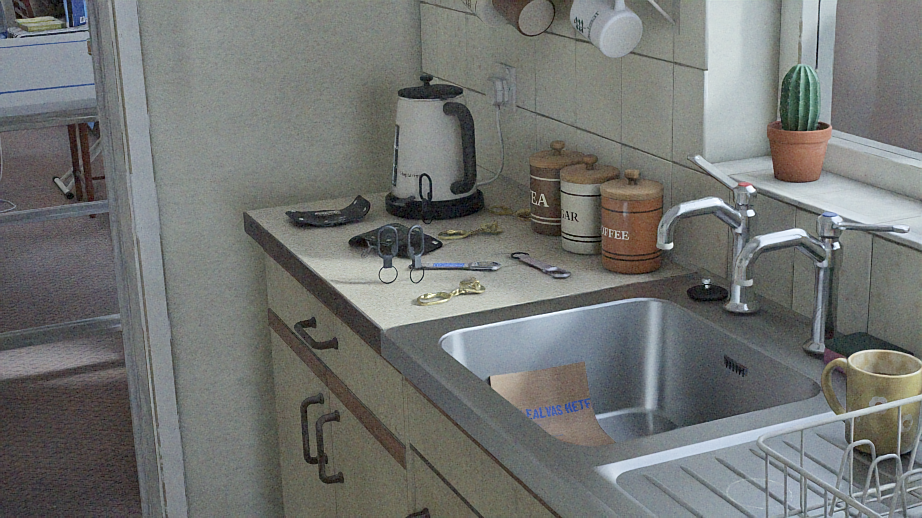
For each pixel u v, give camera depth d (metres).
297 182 2.941
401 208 2.416
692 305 1.930
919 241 1.616
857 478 1.415
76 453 3.660
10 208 6.218
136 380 3.047
